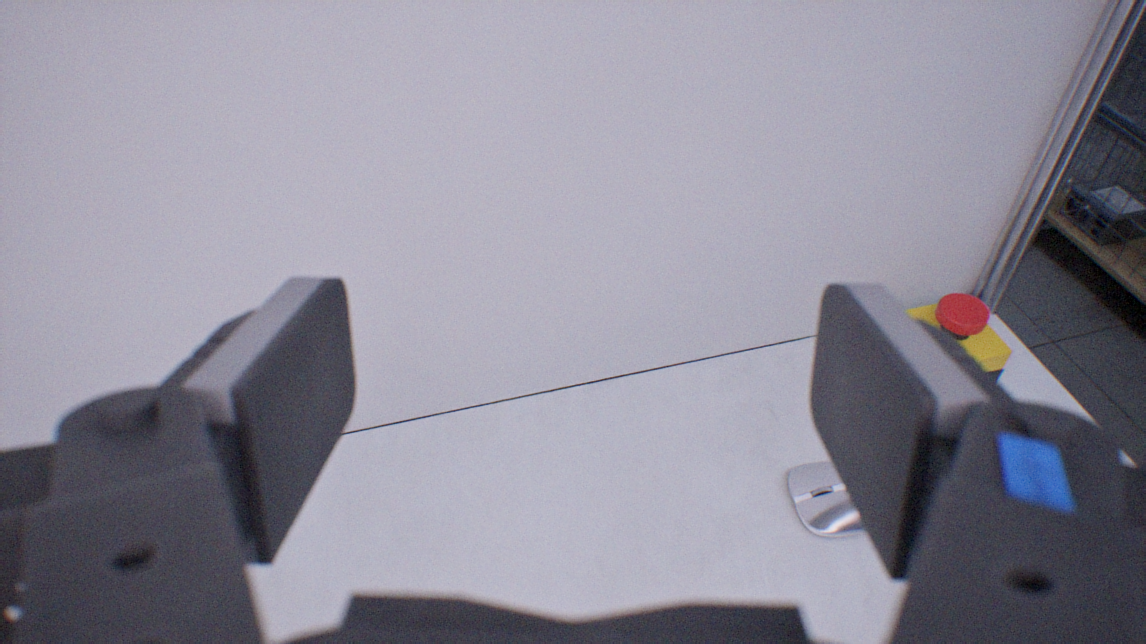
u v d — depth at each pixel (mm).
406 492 654
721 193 627
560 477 664
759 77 565
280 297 108
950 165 672
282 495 96
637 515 639
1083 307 2129
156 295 555
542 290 645
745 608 57
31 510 55
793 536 626
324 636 53
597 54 521
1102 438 74
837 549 618
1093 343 2038
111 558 51
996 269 758
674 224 636
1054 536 53
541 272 632
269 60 469
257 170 513
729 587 596
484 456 679
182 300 563
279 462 95
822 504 628
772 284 713
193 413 78
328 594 593
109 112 465
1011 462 69
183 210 518
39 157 472
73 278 529
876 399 95
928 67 598
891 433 90
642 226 628
